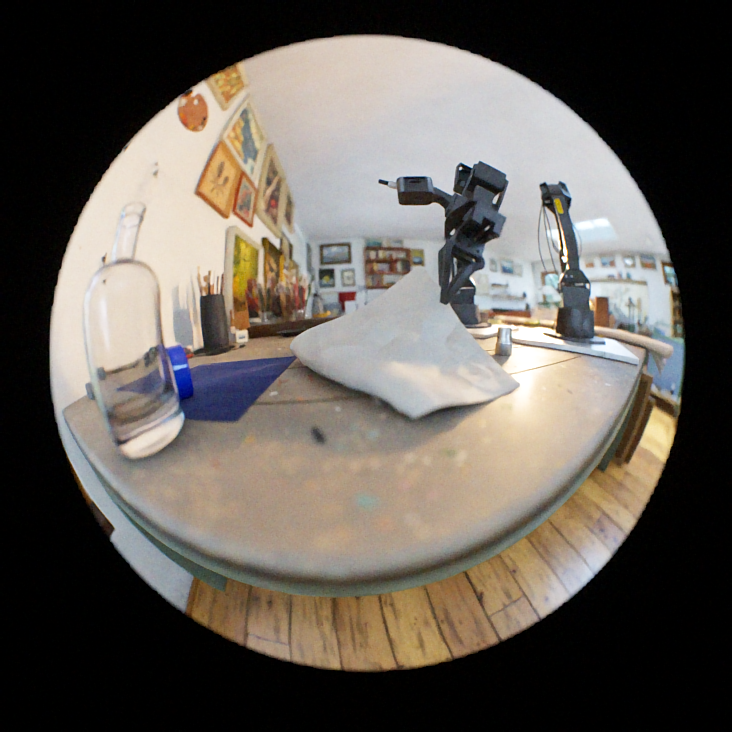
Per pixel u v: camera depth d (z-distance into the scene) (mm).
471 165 1413
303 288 1000
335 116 806
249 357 389
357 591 84
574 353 239
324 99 562
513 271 4918
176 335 542
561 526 283
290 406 157
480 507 52
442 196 183
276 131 843
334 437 114
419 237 4312
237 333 731
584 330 272
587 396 100
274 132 848
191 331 644
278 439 110
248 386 205
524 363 223
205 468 72
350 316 289
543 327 746
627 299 1494
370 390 156
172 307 508
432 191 178
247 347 561
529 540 323
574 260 269
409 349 213
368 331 256
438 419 125
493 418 114
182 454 76
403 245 4442
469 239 184
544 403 115
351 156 1468
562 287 327
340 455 97
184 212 439
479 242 183
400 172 1803
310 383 214
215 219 698
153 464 56
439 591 262
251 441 105
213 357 423
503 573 238
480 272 4835
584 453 52
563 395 117
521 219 2429
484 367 181
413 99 568
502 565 276
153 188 194
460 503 57
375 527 53
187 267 569
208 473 69
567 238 259
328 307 4409
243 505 56
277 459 91
